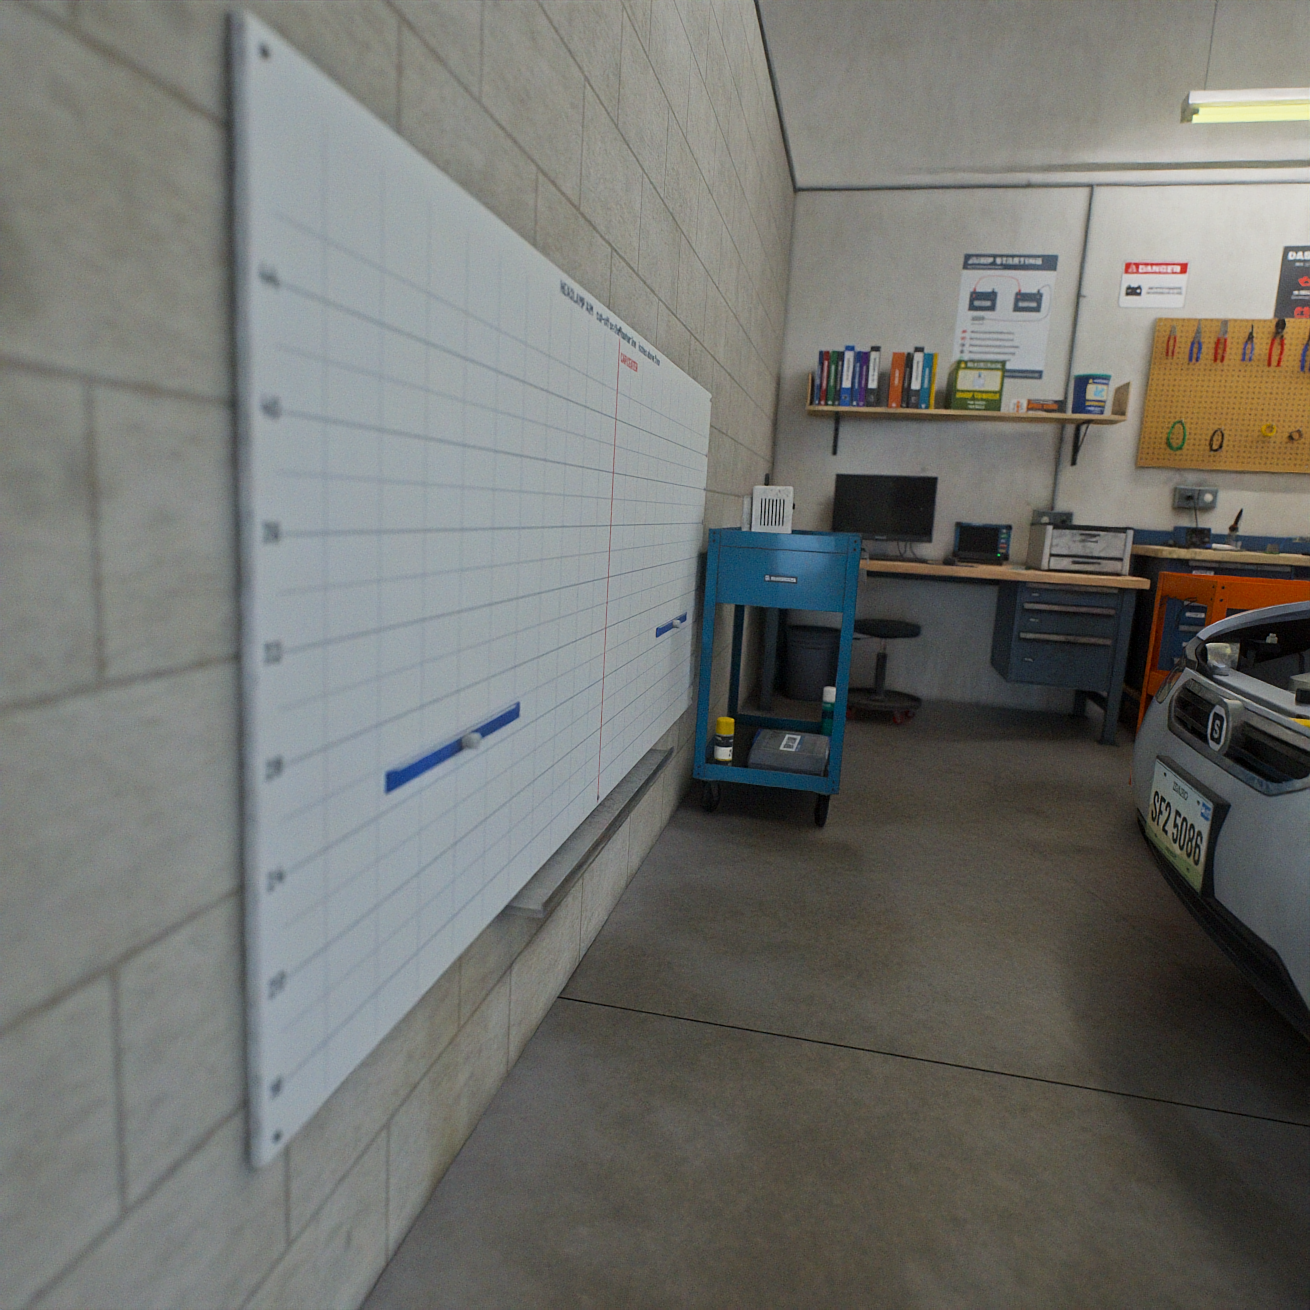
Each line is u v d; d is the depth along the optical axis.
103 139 0.591
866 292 4.805
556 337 1.408
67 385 0.581
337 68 0.829
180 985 0.734
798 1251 1.217
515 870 1.443
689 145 2.269
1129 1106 1.565
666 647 2.470
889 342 4.816
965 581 4.845
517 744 1.401
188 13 0.651
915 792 3.310
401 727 1.027
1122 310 4.563
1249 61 4.299
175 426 0.675
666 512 2.314
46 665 0.585
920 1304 1.145
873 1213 1.291
